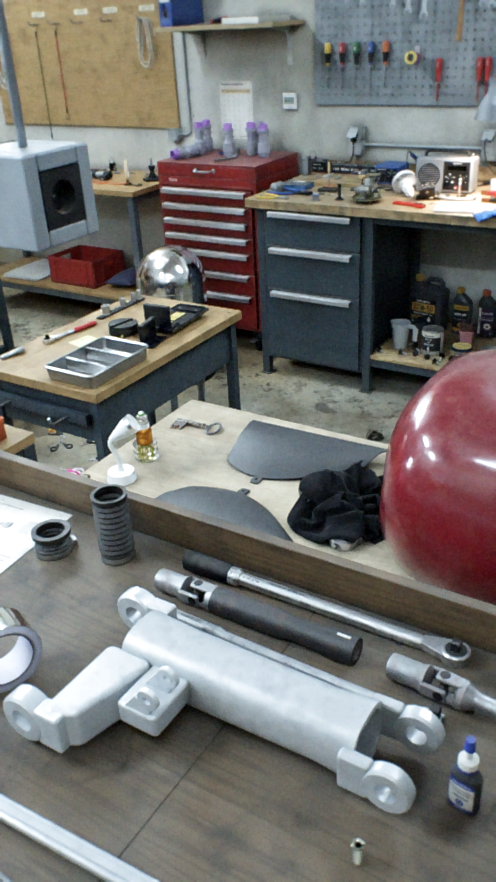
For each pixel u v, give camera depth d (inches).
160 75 176.84
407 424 50.46
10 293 222.97
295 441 71.56
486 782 36.61
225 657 39.80
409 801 33.79
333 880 32.89
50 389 83.62
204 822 35.55
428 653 44.00
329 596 48.45
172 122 180.45
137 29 174.91
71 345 92.68
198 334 93.69
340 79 155.97
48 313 206.08
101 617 48.04
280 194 149.26
